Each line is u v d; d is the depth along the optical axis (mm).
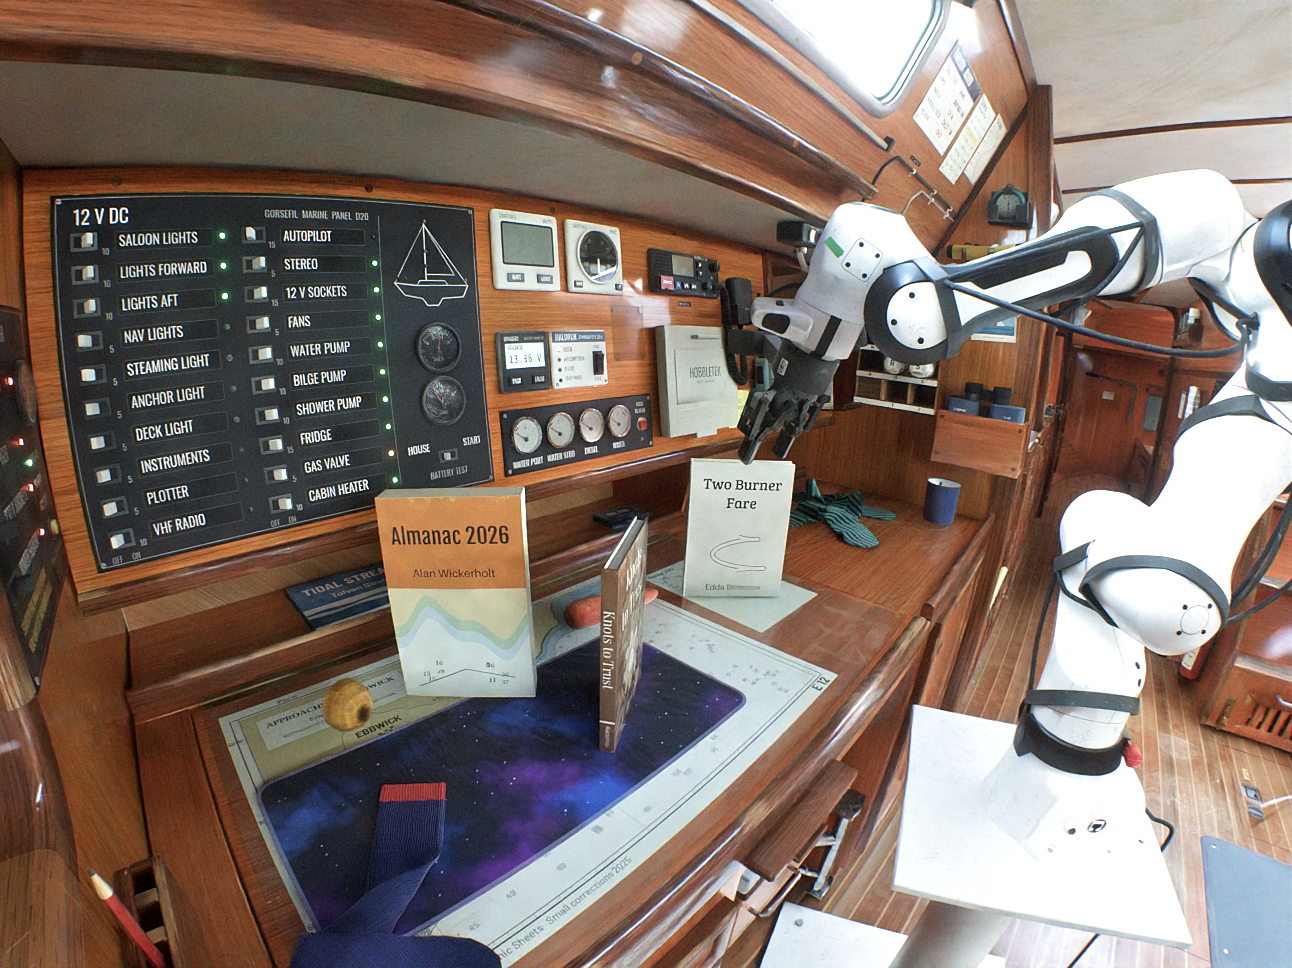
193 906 269
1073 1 580
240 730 493
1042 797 465
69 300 356
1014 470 1049
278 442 510
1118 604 382
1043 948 848
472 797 448
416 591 550
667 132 499
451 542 538
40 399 351
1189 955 719
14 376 286
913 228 997
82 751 272
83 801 237
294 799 415
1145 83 754
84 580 391
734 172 596
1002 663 1979
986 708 1720
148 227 395
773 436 1198
